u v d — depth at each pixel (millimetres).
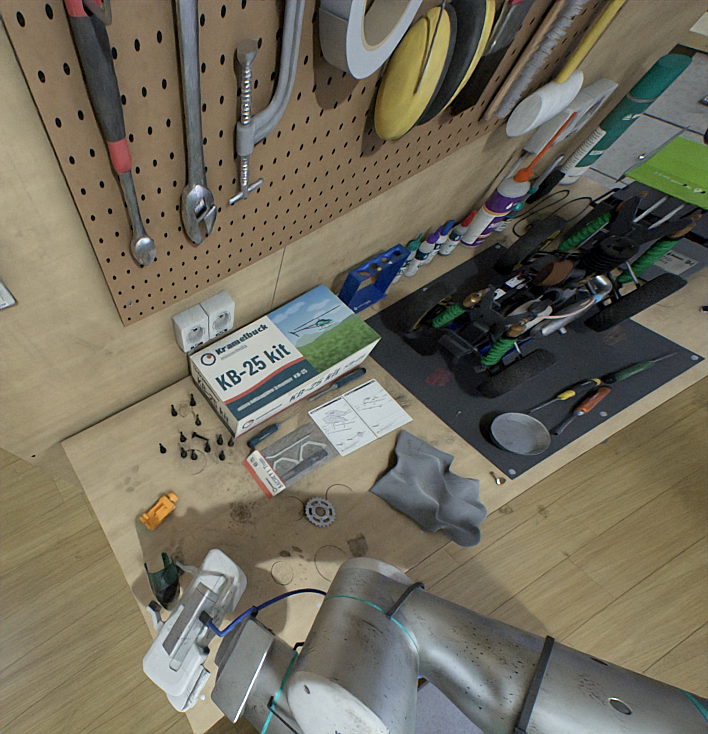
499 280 867
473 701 279
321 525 633
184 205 414
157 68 325
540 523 1469
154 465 696
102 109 303
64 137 323
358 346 685
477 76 526
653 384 738
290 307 733
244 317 740
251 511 651
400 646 294
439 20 391
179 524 644
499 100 608
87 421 733
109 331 554
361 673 262
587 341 785
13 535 1493
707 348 769
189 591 444
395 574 367
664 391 733
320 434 717
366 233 753
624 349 773
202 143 374
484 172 838
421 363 780
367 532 631
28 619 1359
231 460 697
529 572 1394
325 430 719
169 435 725
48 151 341
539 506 1497
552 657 267
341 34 351
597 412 717
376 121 479
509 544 1436
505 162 858
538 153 838
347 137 501
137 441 720
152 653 416
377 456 693
